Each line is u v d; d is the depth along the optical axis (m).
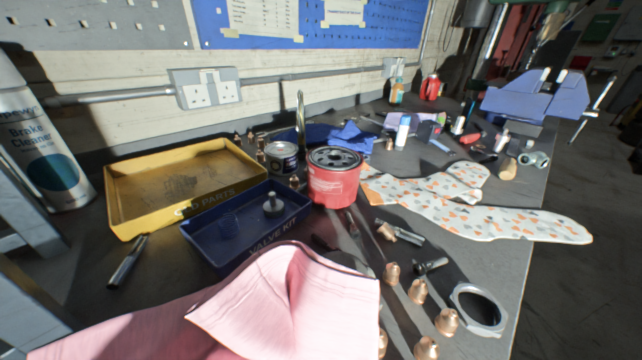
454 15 1.406
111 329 0.205
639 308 1.155
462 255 0.316
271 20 0.586
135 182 0.438
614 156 2.781
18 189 0.251
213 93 0.534
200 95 0.516
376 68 0.997
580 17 4.724
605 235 1.599
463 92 1.660
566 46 2.434
